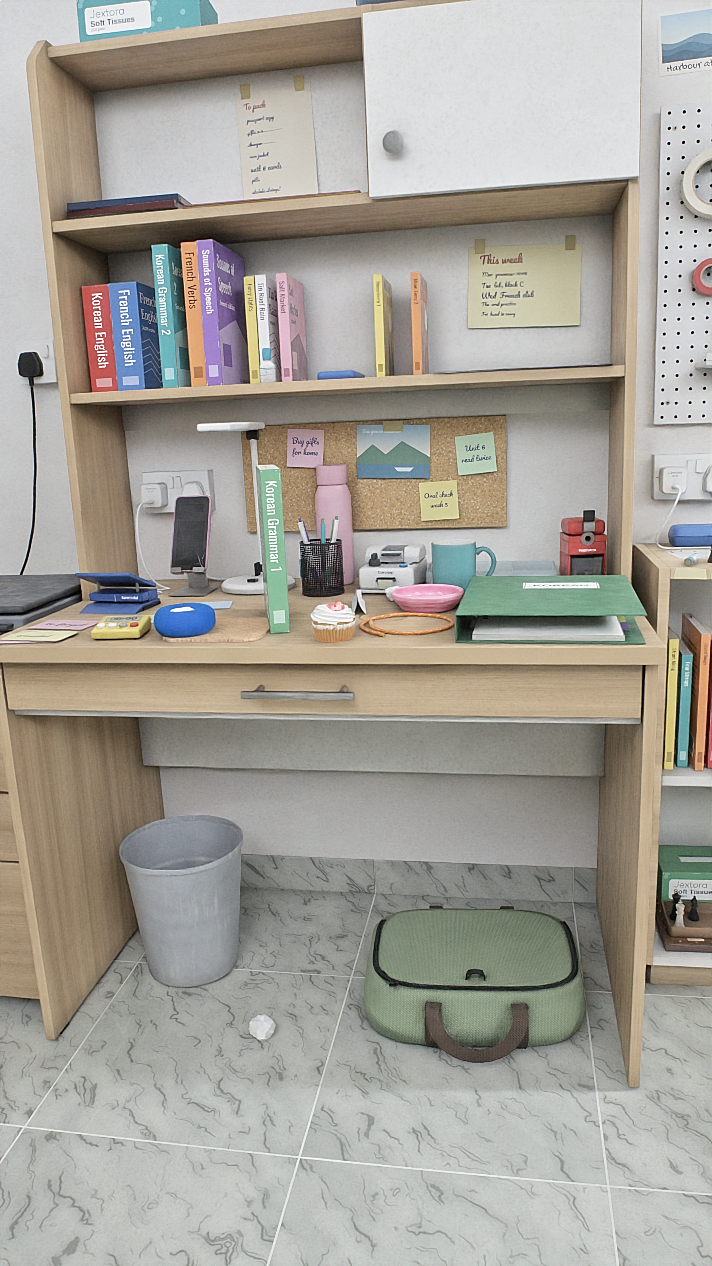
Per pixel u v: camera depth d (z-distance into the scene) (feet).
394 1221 3.820
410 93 4.530
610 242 5.267
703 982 5.328
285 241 5.572
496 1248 3.667
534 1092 4.543
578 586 4.585
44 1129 4.419
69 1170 4.155
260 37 4.872
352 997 5.387
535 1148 4.183
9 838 5.056
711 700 4.986
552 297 5.385
